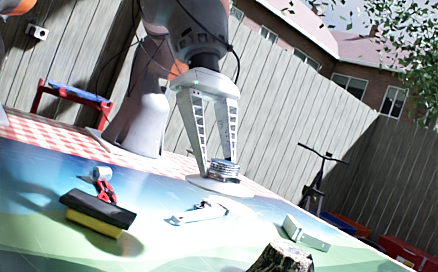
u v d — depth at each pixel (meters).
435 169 4.099
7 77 2.159
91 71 2.481
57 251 0.472
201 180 0.560
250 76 3.325
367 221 4.580
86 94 1.969
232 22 3.053
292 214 1.351
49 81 1.862
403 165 4.415
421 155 4.267
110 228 0.580
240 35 3.138
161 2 0.617
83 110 2.522
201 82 0.591
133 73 1.323
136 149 1.277
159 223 0.746
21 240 0.455
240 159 3.529
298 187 4.188
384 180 4.558
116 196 0.802
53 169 0.797
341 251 1.063
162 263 0.572
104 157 1.103
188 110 0.578
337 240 1.191
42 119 1.258
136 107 1.296
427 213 4.021
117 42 2.534
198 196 1.092
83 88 2.480
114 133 1.289
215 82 0.619
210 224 0.871
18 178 0.657
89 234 0.567
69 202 0.564
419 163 4.261
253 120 3.490
